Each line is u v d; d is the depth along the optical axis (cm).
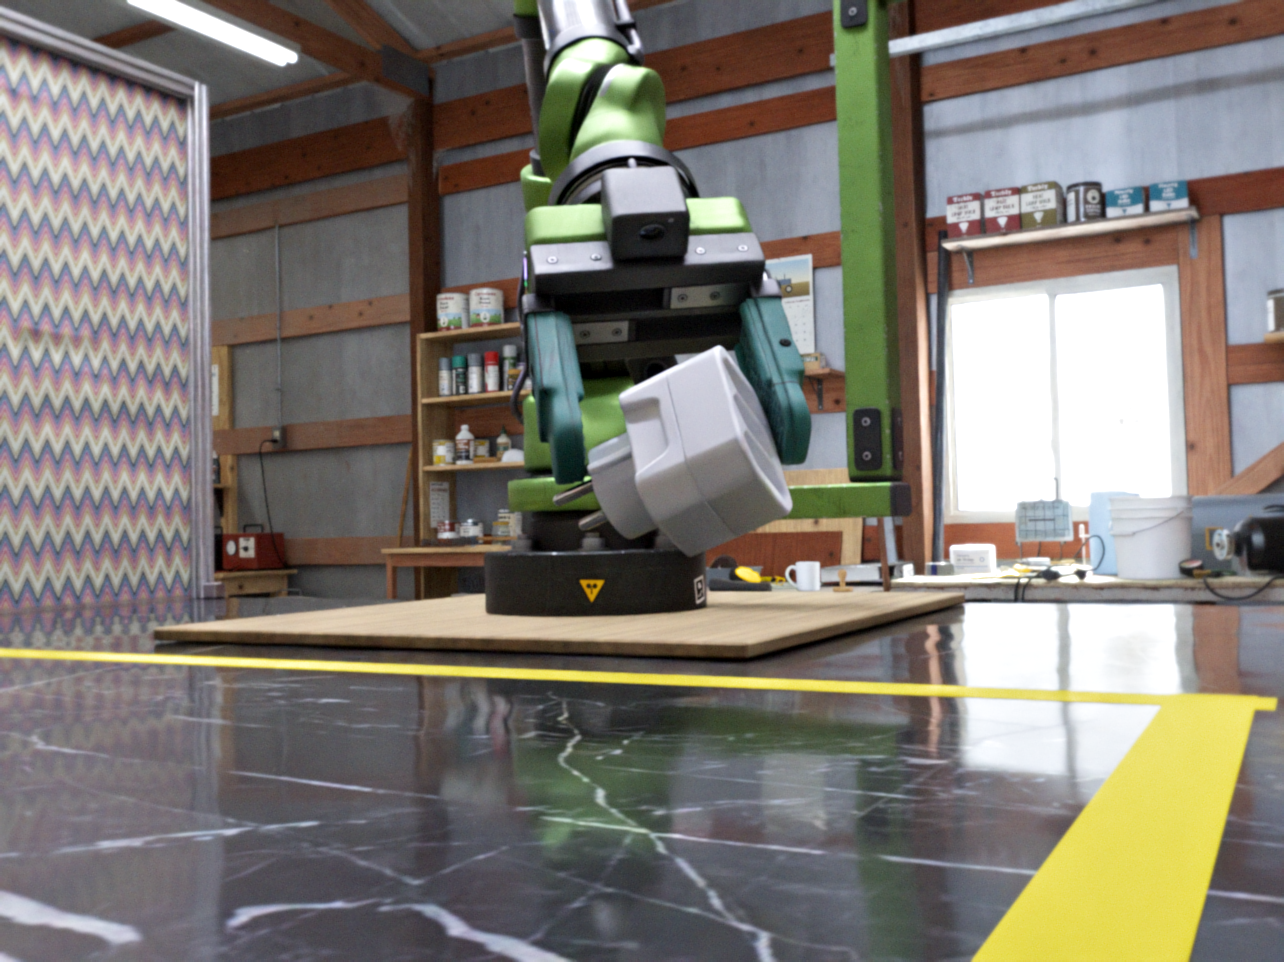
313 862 27.7
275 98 669.5
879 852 27.3
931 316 502.3
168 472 146.8
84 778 38.1
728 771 36.7
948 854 27.0
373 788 35.5
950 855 27.0
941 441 476.9
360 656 73.7
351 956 21.5
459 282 620.5
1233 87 449.6
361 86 655.3
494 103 602.5
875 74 88.2
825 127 526.5
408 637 76.7
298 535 670.5
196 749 42.8
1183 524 376.4
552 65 64.0
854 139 88.9
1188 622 82.9
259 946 22.1
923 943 21.4
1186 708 46.2
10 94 130.9
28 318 131.6
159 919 23.8
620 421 92.6
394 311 635.7
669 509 43.6
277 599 141.6
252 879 26.4
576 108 59.4
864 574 447.0
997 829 29.1
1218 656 62.9
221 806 33.6
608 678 59.8
